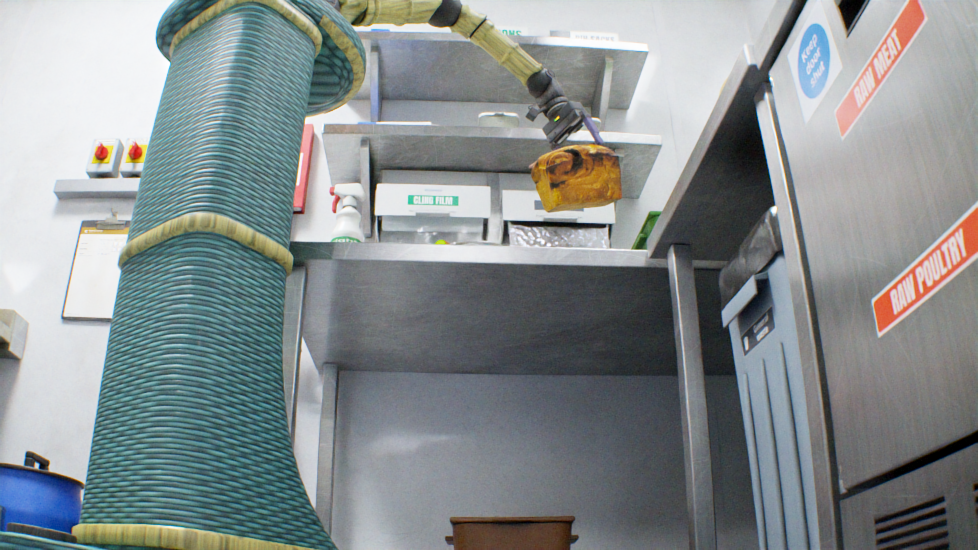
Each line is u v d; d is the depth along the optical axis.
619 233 2.387
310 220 2.340
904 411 0.641
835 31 0.776
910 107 0.635
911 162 0.638
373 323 1.833
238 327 1.092
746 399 1.198
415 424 2.111
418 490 2.038
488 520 1.514
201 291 1.063
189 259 1.081
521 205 2.125
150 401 1.005
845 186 0.770
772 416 1.114
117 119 2.456
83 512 1.021
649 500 2.061
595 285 1.640
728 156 1.217
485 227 2.219
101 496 0.998
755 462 1.156
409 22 1.813
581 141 2.156
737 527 2.039
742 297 1.172
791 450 1.027
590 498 2.055
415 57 2.340
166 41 1.417
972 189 0.545
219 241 1.104
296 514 1.074
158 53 2.578
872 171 0.712
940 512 0.572
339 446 2.071
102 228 2.273
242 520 0.983
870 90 0.708
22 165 2.364
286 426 1.131
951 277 0.575
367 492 2.026
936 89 0.590
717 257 1.547
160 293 1.079
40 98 2.481
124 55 2.570
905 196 0.650
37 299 2.175
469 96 2.520
